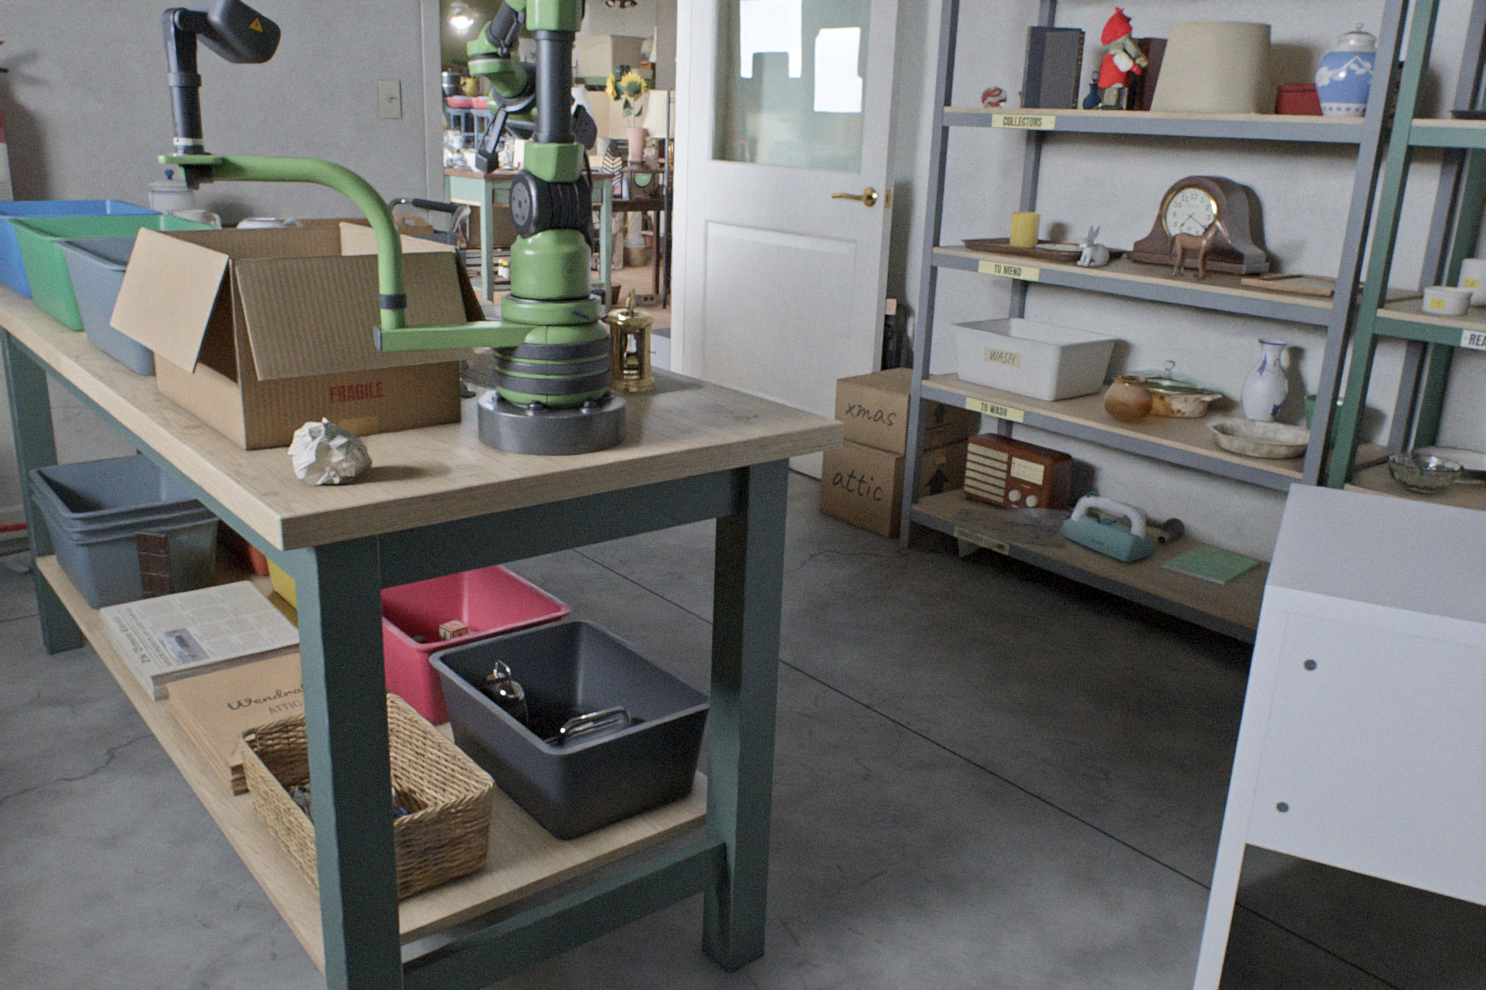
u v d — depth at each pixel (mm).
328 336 1379
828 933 1945
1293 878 2130
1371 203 2534
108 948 1845
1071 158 3577
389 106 3909
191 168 1243
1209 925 1570
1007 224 3794
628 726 1870
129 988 1763
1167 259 3168
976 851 2180
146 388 1673
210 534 2550
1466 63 2700
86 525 2391
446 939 1897
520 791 1801
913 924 1974
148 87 3467
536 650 2056
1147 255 3211
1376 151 2491
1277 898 2073
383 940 1433
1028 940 1944
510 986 1800
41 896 1958
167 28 1214
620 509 1517
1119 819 2297
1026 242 3486
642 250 10384
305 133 3772
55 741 2432
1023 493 3565
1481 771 1376
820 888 2059
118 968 1803
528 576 3391
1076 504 3744
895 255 4180
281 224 2835
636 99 7932
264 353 1333
